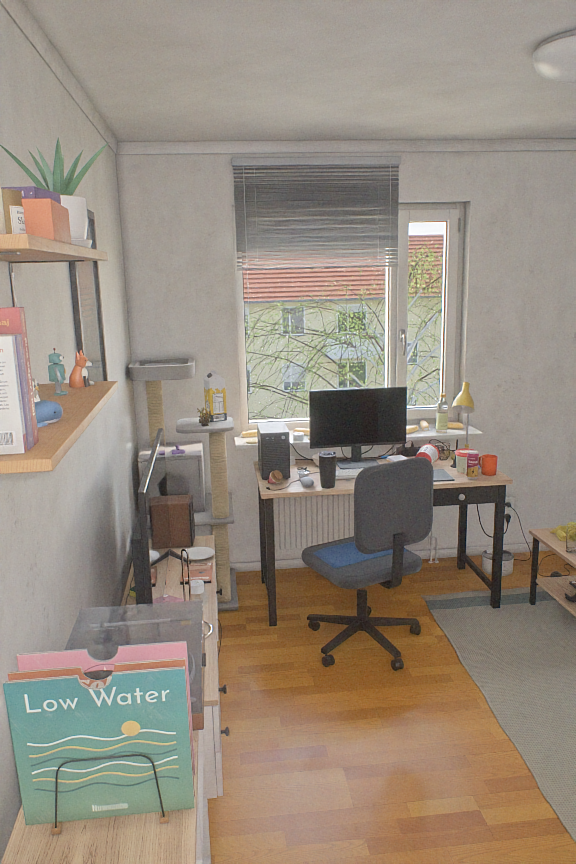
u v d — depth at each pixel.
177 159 3.690
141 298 3.830
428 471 3.048
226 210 3.774
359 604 3.342
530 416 4.234
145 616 2.228
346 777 2.496
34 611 1.659
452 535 4.357
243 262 3.812
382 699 2.944
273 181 3.731
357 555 3.249
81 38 2.046
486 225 3.945
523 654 3.250
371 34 2.078
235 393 4.006
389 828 2.262
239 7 1.841
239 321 4.005
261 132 3.475
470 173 3.871
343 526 4.161
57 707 1.232
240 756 2.618
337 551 3.302
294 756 2.611
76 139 2.529
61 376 1.566
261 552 4.030
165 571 2.886
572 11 1.933
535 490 4.349
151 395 3.803
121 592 3.088
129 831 1.294
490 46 2.219
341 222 3.822
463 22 1.997
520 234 3.977
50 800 1.289
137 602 2.401
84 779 1.283
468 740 2.674
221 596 3.762
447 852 2.163
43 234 1.257
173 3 1.802
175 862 1.223
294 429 4.076
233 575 4.112
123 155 3.657
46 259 1.493
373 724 2.783
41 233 1.256
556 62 2.158
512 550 4.413
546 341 4.138
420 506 3.057
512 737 2.673
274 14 1.897
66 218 1.408
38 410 1.247
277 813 2.337
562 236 4.006
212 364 3.954
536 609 3.673
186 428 3.516
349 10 1.882
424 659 3.238
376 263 3.886
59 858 1.238
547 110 3.152
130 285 3.808
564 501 4.388
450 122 3.355
